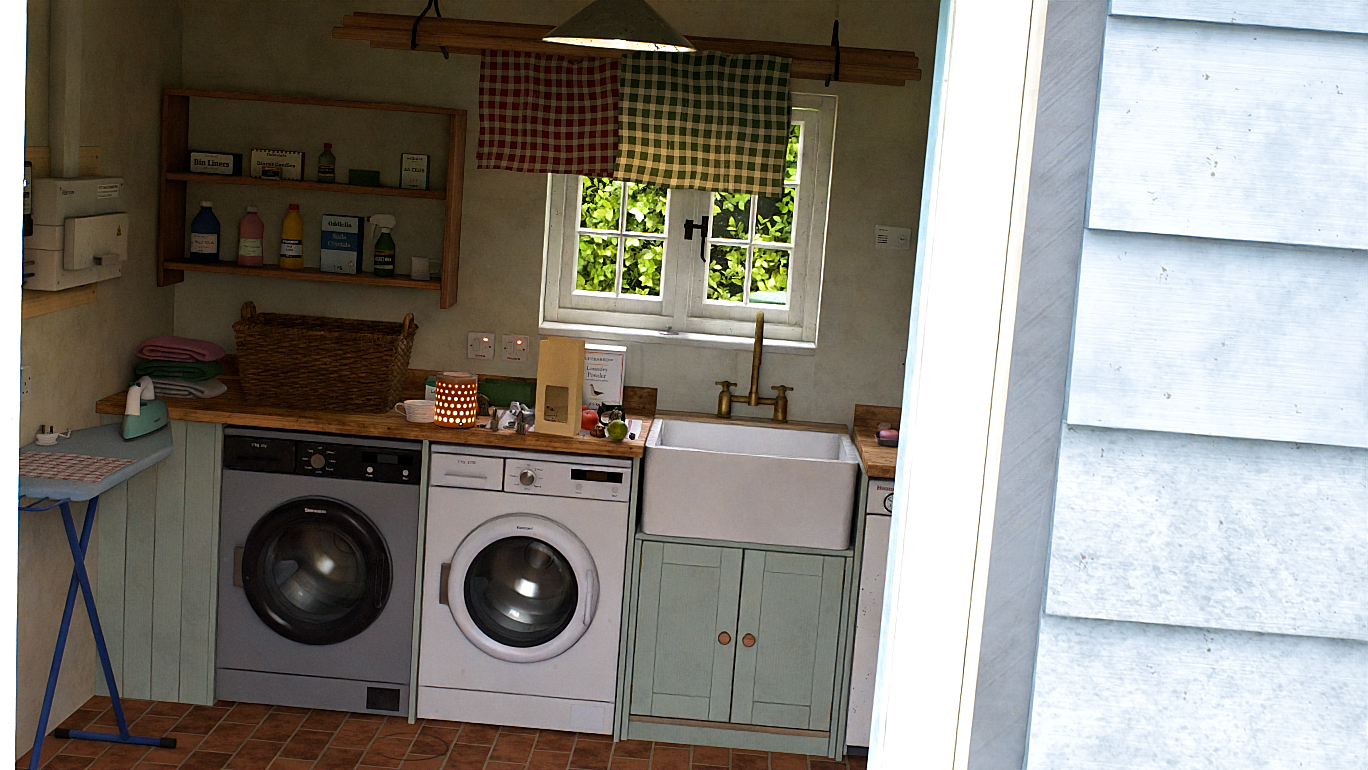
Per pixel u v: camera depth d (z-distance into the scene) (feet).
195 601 16.129
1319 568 4.402
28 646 14.640
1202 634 4.474
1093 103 4.314
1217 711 4.483
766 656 16.036
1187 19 4.207
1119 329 4.337
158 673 16.253
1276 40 4.239
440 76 17.303
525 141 14.183
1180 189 4.263
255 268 17.056
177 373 16.192
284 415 15.745
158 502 16.001
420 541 15.938
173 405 15.829
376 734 15.862
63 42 14.056
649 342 17.518
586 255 33.864
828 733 16.100
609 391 17.164
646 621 16.016
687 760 15.798
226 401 16.255
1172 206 4.265
